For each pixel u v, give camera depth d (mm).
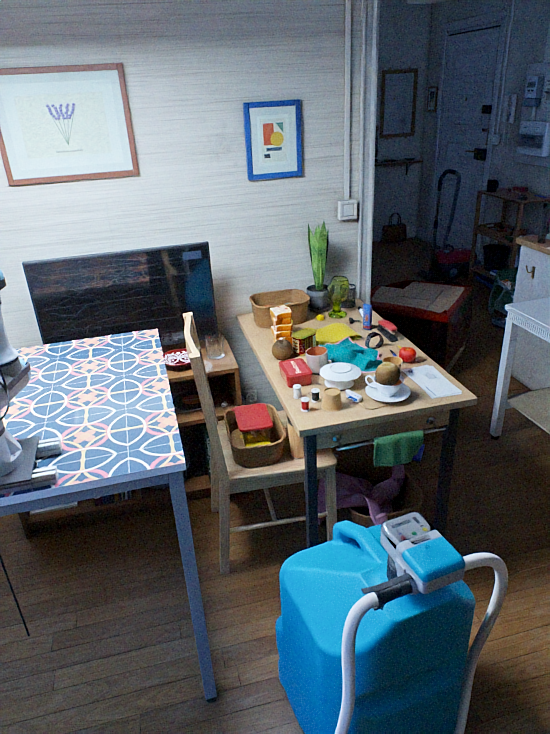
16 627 2003
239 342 2700
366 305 2341
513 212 4916
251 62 2190
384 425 1851
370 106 2364
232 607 2033
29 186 2188
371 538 1410
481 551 2211
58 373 1761
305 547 2278
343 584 1320
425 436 2943
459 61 5346
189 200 2358
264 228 2489
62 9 1972
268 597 2064
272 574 2161
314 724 1470
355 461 2524
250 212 2443
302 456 2056
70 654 1894
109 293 2265
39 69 2016
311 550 1561
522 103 4596
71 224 2285
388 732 1358
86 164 2191
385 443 1789
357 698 1286
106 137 2168
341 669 1253
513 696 1689
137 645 1912
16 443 1273
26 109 2063
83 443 1396
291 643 1515
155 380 1683
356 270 2687
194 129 2244
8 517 2538
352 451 2856
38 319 2241
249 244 2503
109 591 2128
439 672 1379
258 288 2604
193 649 1887
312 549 1568
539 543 2232
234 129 2281
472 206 5500
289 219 2499
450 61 5484
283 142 2337
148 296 2310
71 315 2266
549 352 3113
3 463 1226
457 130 5549
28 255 2296
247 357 2746
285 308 2240
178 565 2227
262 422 2050
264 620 1976
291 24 2167
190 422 2372
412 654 1255
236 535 2360
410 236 6673
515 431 2941
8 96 2033
